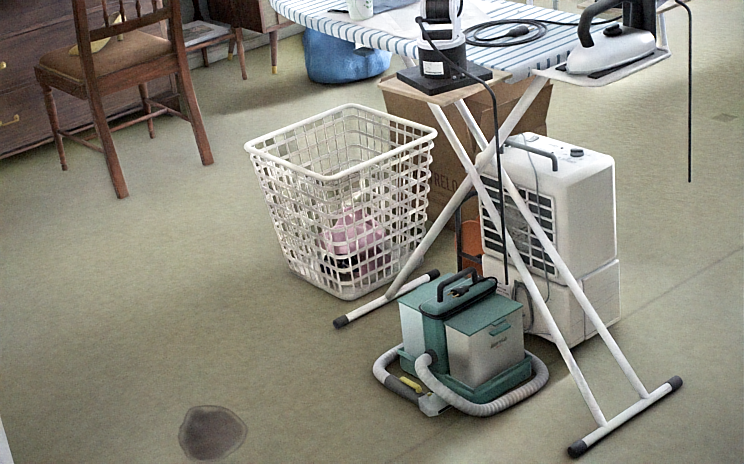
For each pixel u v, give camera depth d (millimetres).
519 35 2610
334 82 5118
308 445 2848
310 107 4929
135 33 4501
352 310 3398
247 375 3153
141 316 3502
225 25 5625
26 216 4247
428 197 3816
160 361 3264
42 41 4553
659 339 3091
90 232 4066
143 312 3522
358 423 2905
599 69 2396
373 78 5167
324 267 3440
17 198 4404
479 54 2535
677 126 4330
